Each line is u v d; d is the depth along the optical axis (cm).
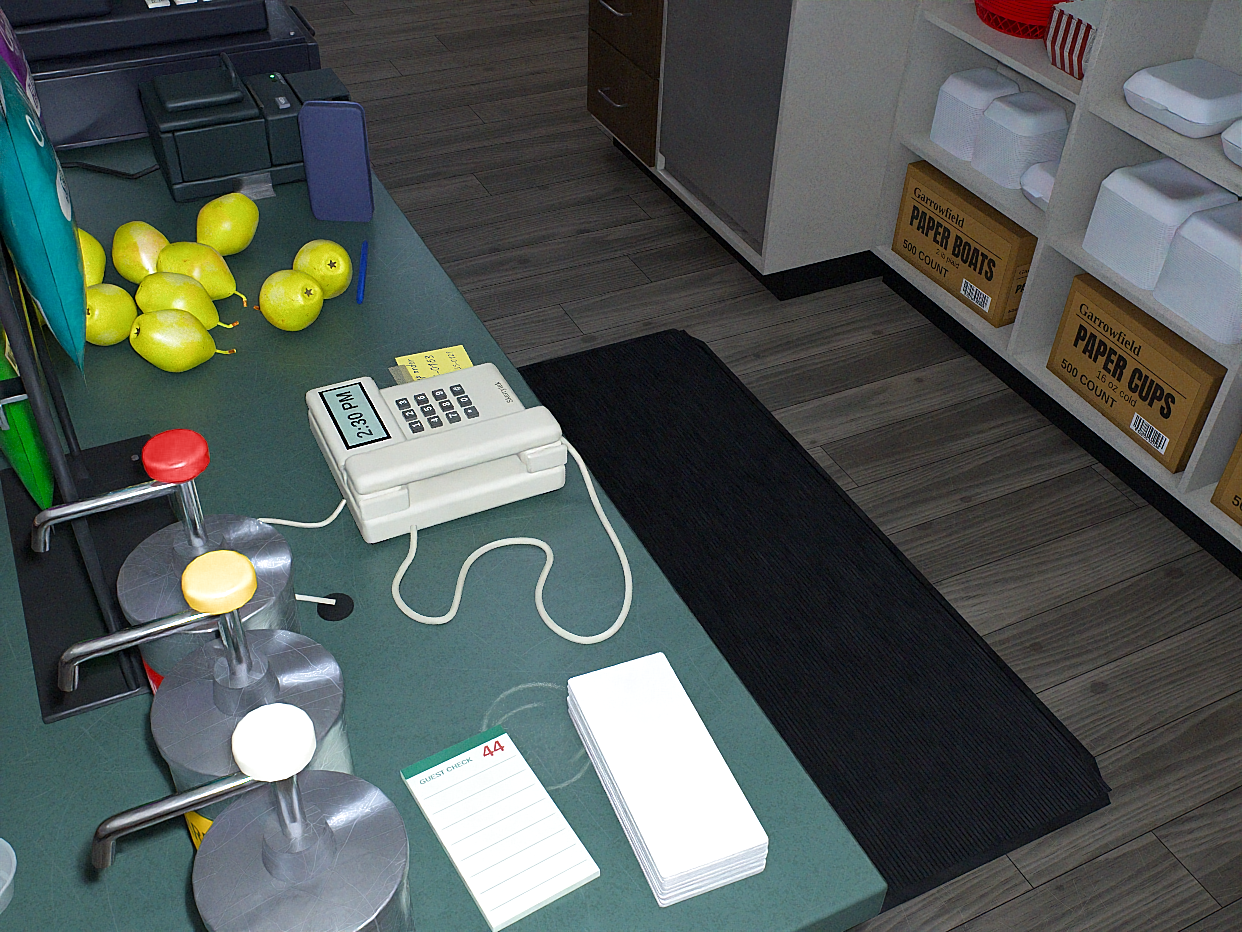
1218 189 242.1
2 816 90.0
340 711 76.0
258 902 65.3
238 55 171.3
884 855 193.4
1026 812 200.4
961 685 220.3
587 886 87.3
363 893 66.1
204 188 159.6
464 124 389.8
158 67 167.5
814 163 292.6
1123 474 265.2
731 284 322.2
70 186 162.6
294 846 65.2
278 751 60.0
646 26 323.5
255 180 161.8
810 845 90.4
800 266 312.2
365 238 154.9
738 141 300.4
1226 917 187.7
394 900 66.8
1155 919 187.1
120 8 166.9
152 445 77.3
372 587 108.8
